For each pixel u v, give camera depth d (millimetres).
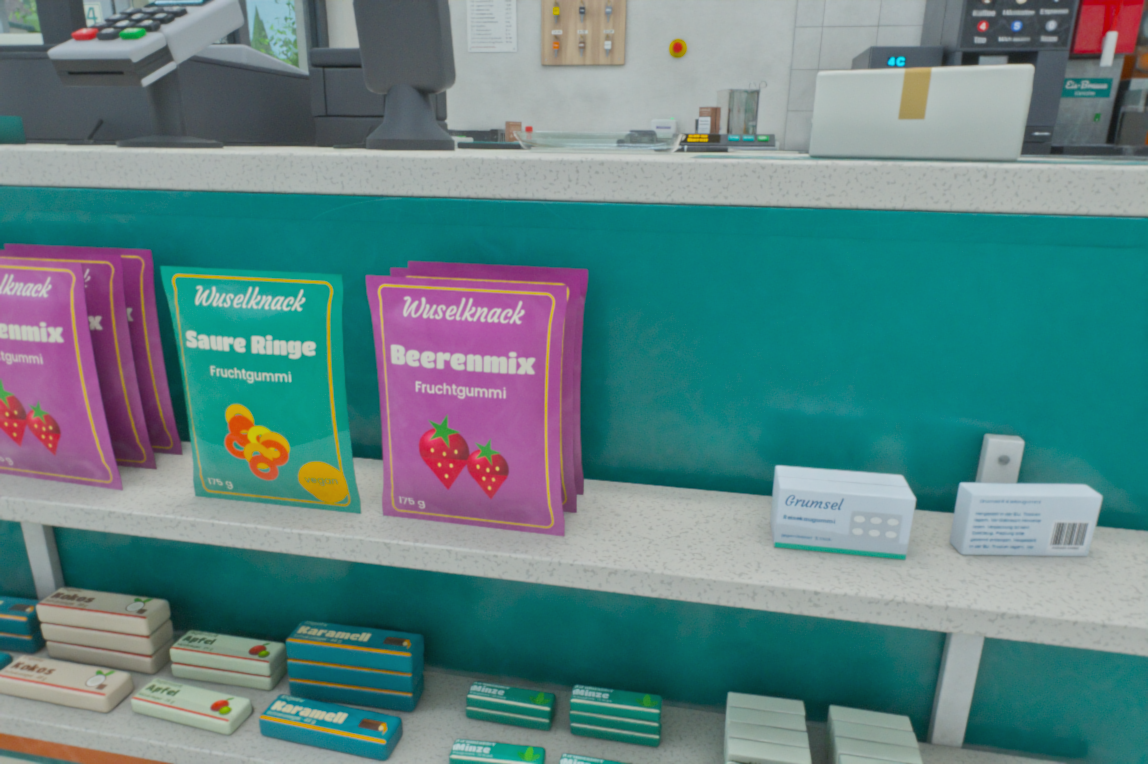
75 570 758
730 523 536
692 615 640
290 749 601
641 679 669
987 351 533
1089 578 474
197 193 612
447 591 680
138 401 593
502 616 677
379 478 600
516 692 633
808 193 525
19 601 720
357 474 607
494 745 593
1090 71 2403
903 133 608
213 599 735
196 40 714
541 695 630
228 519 532
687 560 488
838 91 626
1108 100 2417
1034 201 500
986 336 530
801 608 463
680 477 605
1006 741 619
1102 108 2426
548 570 490
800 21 2826
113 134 938
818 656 629
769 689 647
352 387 637
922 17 2748
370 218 591
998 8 2239
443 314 480
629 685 673
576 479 574
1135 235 495
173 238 628
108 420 594
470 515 526
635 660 664
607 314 577
